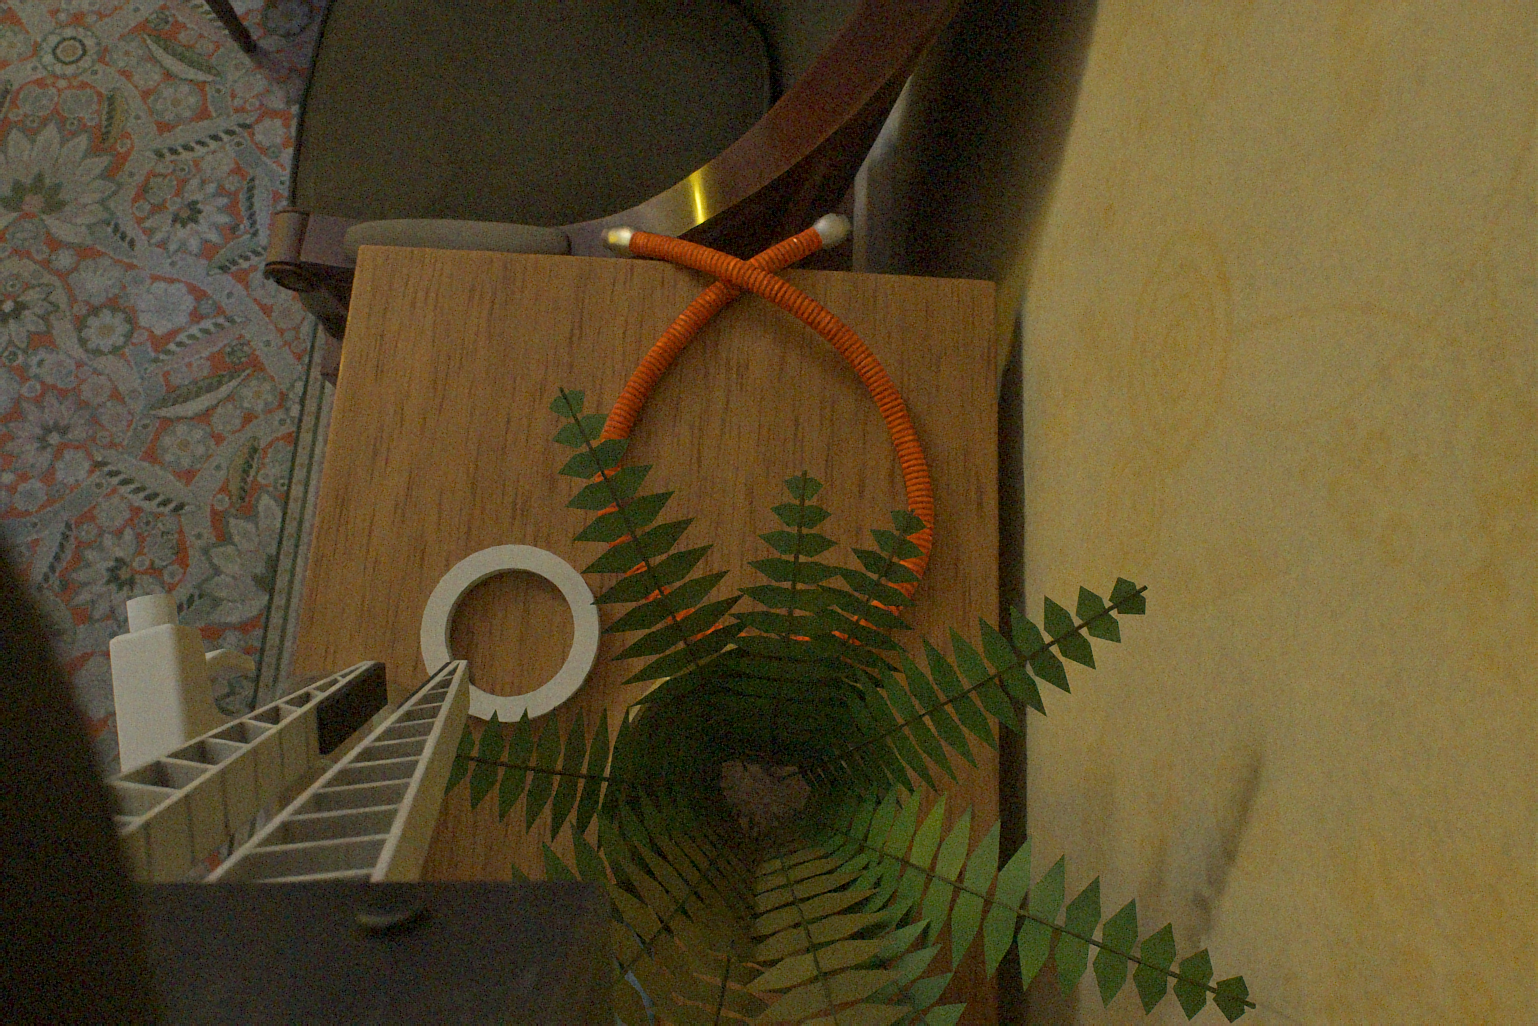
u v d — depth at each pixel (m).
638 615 0.348
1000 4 0.741
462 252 0.627
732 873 0.354
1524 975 0.218
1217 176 0.380
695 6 1.077
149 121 1.491
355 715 0.203
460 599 0.573
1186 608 0.386
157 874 0.138
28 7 1.533
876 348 0.617
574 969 0.080
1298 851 0.302
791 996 0.311
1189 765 0.375
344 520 0.586
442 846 0.545
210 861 1.251
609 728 0.561
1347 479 0.289
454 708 0.193
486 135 1.004
